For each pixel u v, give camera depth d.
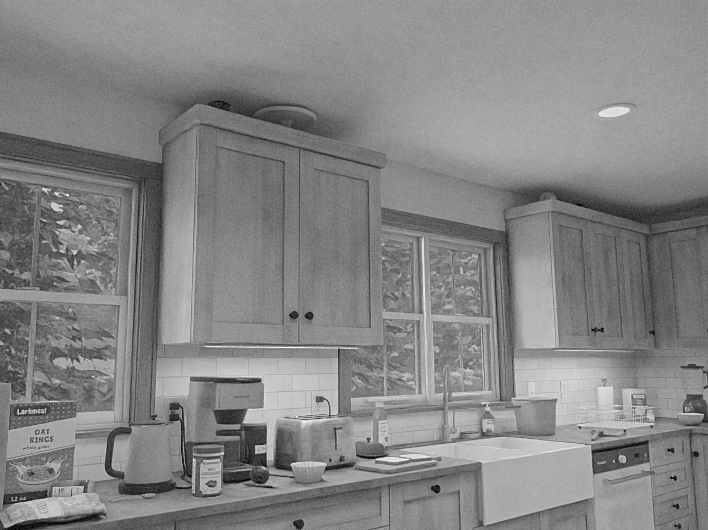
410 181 3.512
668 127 2.989
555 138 3.123
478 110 2.767
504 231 3.966
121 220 2.554
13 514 1.624
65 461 1.998
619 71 2.406
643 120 2.899
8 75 2.262
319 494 2.117
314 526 2.126
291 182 2.582
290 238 2.544
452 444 3.276
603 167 3.597
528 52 2.252
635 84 2.521
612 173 3.714
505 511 2.692
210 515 1.891
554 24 2.067
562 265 3.782
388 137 3.088
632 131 3.037
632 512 3.384
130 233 2.559
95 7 1.945
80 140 2.395
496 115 2.825
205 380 2.311
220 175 2.387
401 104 2.695
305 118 2.764
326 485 2.153
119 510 1.810
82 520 1.696
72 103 2.393
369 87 2.526
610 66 2.365
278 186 2.549
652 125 2.962
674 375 4.600
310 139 2.644
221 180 2.387
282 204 2.550
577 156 3.400
